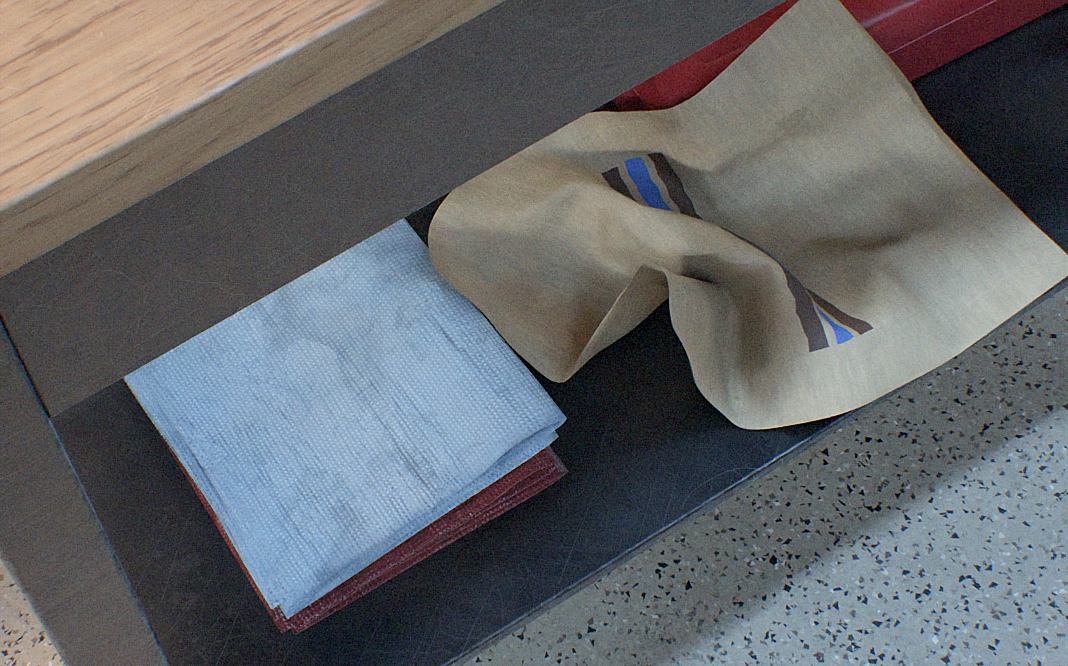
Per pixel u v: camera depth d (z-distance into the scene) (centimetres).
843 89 120.1
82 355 71.7
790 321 114.8
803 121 120.1
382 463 112.4
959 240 120.4
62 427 118.3
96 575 82.4
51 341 70.1
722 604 144.3
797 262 120.1
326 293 116.5
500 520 115.0
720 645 143.0
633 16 75.1
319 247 74.9
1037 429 149.2
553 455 114.2
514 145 77.1
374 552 111.3
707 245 116.0
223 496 113.6
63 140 59.5
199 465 114.8
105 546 81.2
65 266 67.5
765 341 116.3
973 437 149.1
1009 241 121.0
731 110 117.3
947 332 118.5
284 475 113.1
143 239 68.7
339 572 110.9
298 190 71.5
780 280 114.9
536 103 75.8
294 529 111.8
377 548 111.4
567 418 117.5
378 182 73.9
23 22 61.4
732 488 115.5
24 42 61.1
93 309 70.1
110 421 118.4
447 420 112.5
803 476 148.3
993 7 123.8
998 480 147.6
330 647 112.1
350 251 116.2
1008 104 125.5
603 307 120.1
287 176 70.6
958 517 146.5
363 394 114.1
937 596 144.1
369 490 111.9
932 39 123.2
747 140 119.4
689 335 111.4
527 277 119.1
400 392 113.7
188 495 116.2
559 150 121.7
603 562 113.7
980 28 125.0
